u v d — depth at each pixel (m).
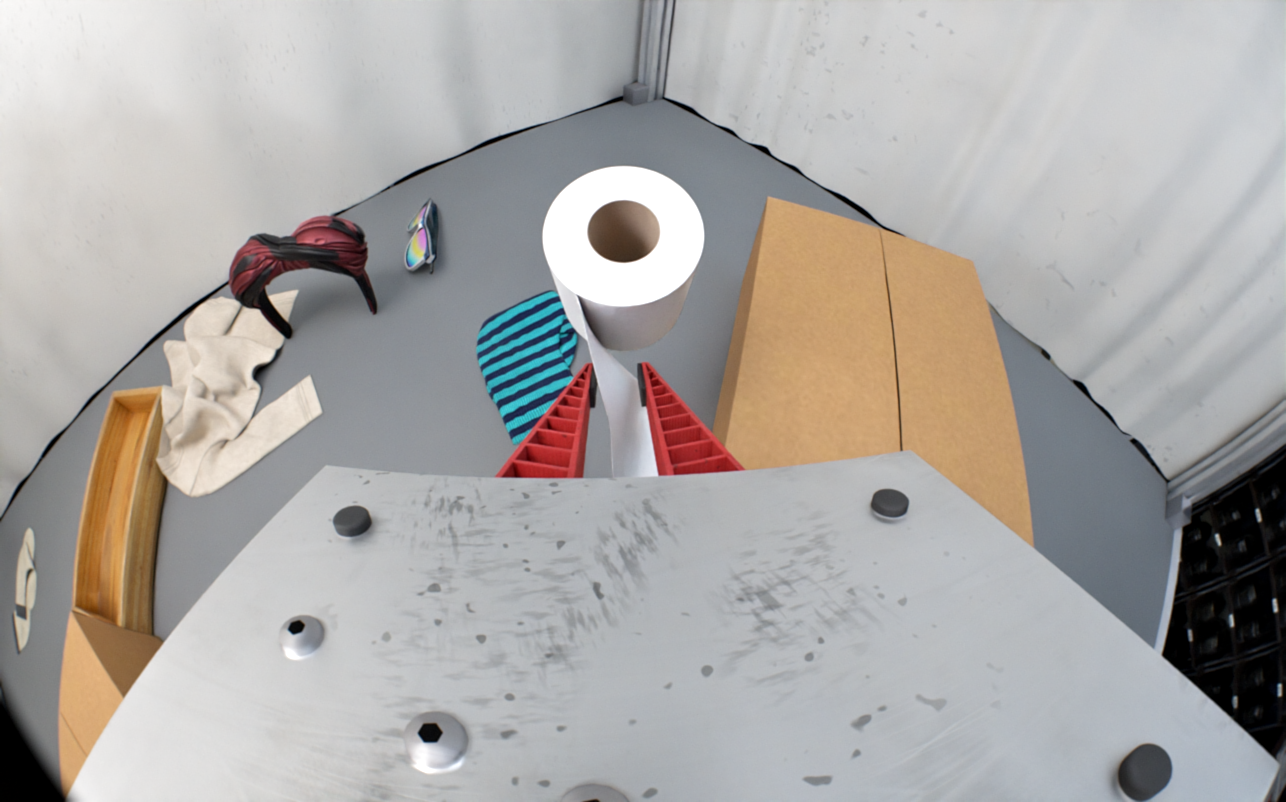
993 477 0.273
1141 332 0.417
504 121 0.695
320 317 0.426
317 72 0.386
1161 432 0.428
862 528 0.057
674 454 0.114
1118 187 0.362
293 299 0.433
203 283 0.397
